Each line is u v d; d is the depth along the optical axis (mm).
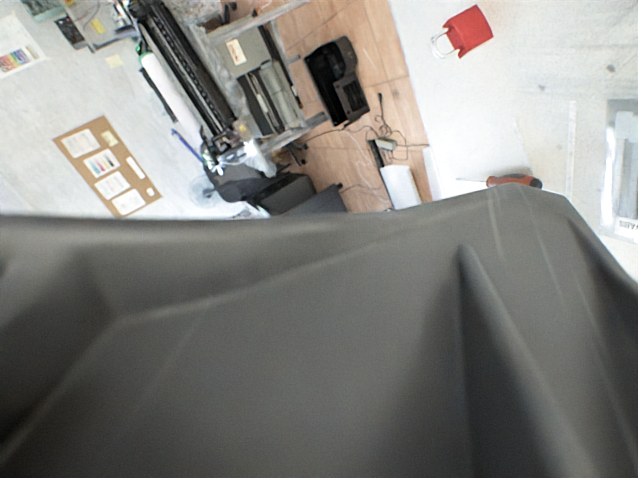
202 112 1837
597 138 318
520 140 385
